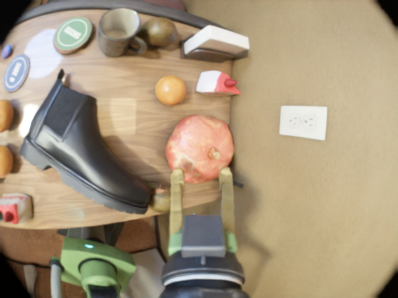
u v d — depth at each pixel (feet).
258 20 1.213
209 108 1.519
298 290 0.955
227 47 1.133
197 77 1.389
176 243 0.398
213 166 1.249
